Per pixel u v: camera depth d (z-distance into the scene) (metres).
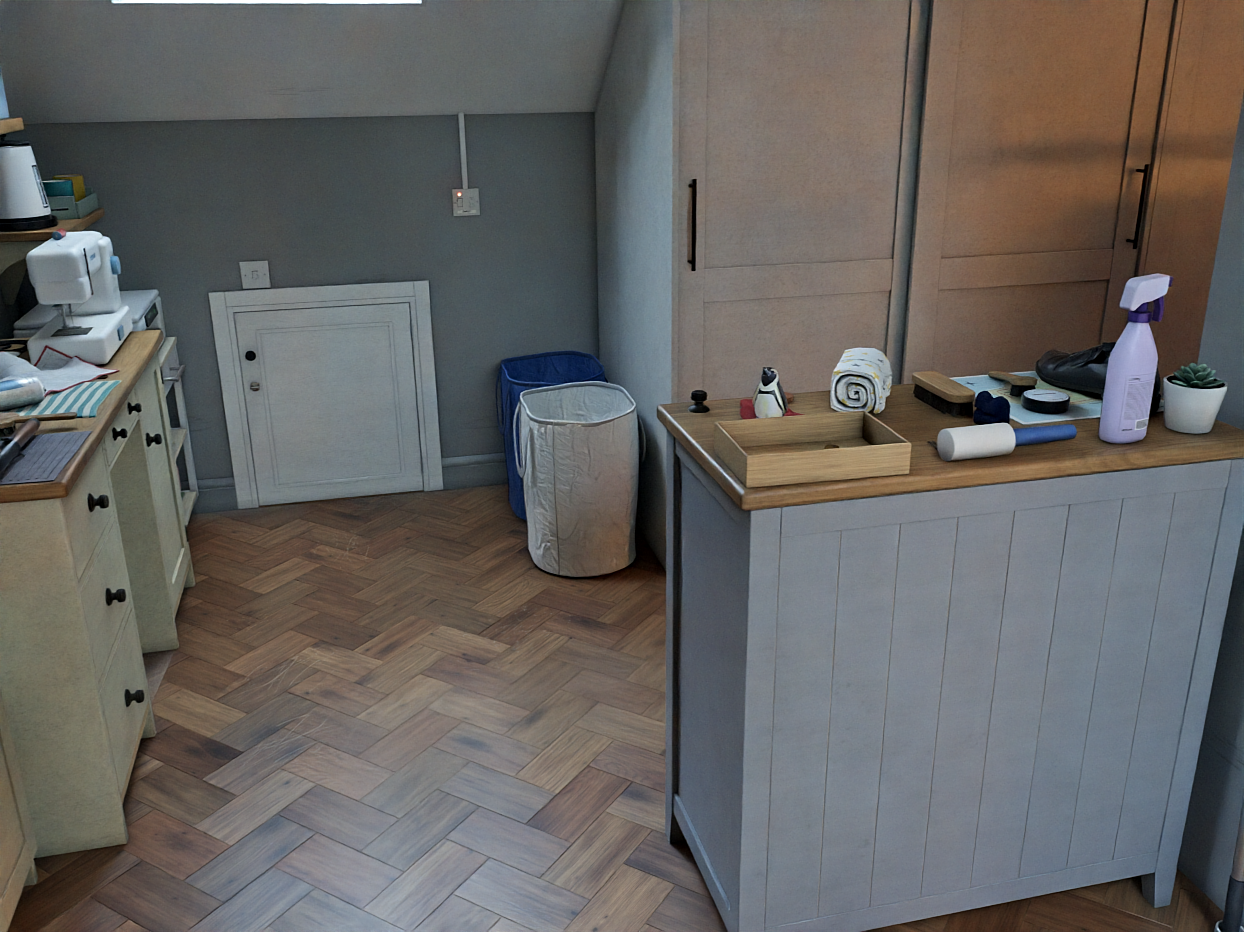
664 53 2.847
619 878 2.073
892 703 1.692
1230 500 1.719
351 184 3.570
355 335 3.717
